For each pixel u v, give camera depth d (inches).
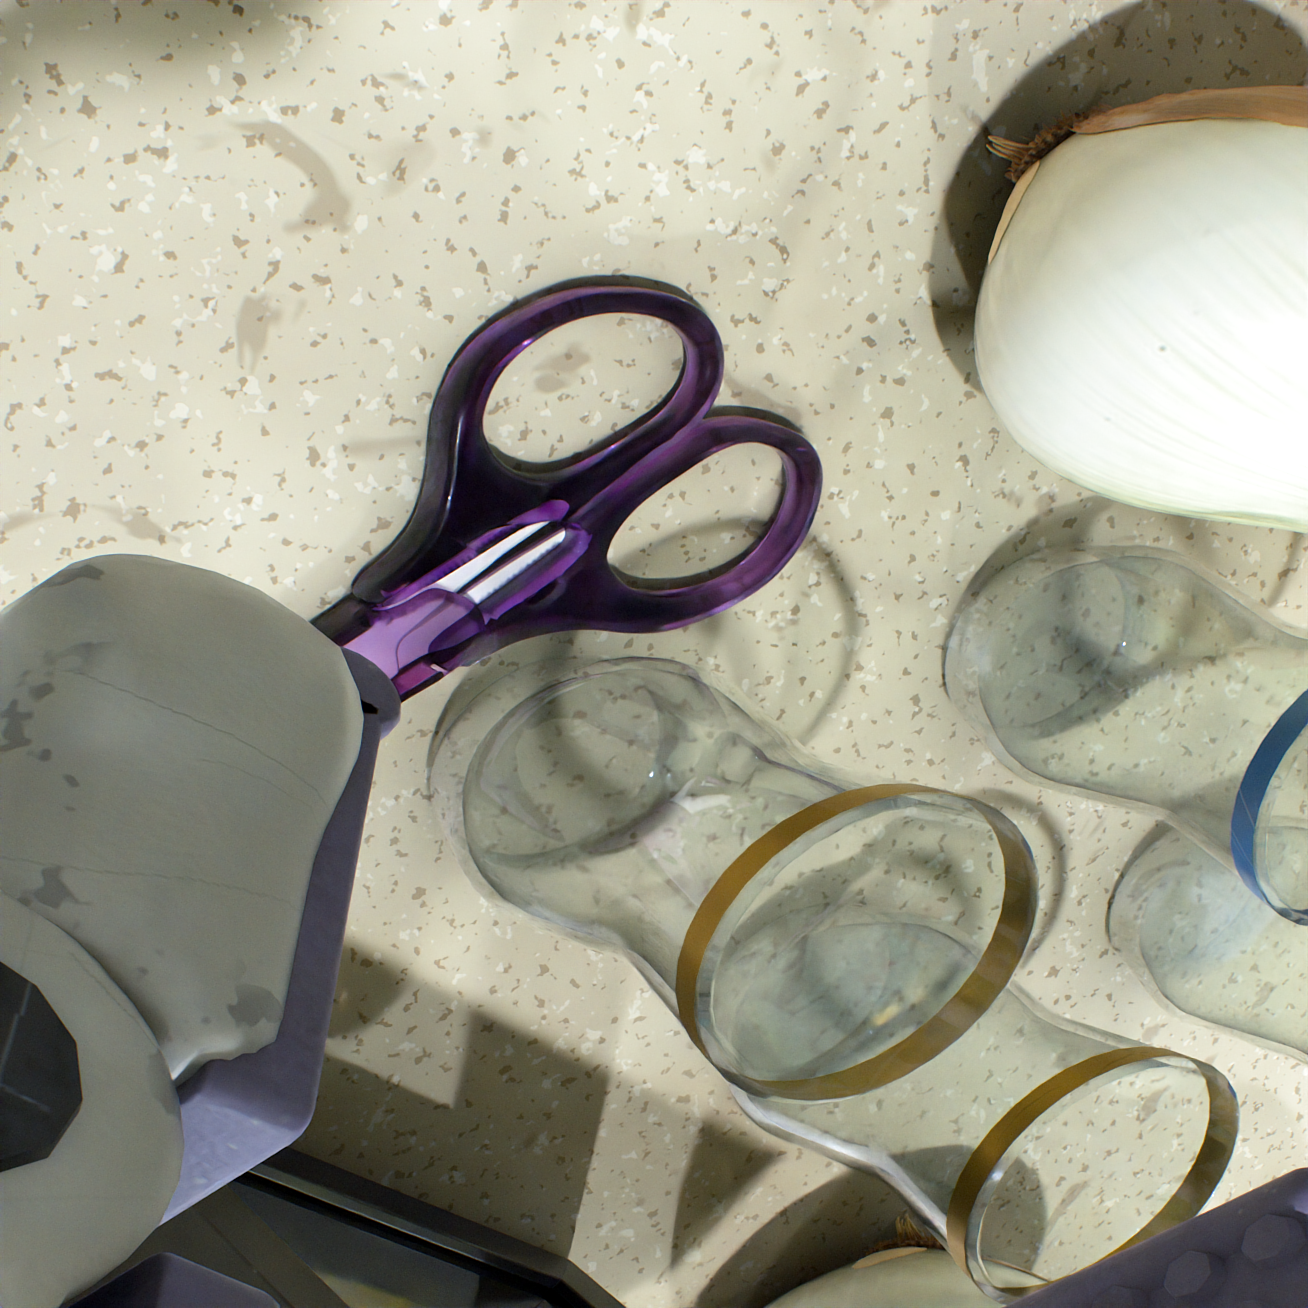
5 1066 2.33
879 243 14.28
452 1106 15.95
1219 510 13.92
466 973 15.44
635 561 14.52
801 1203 18.35
